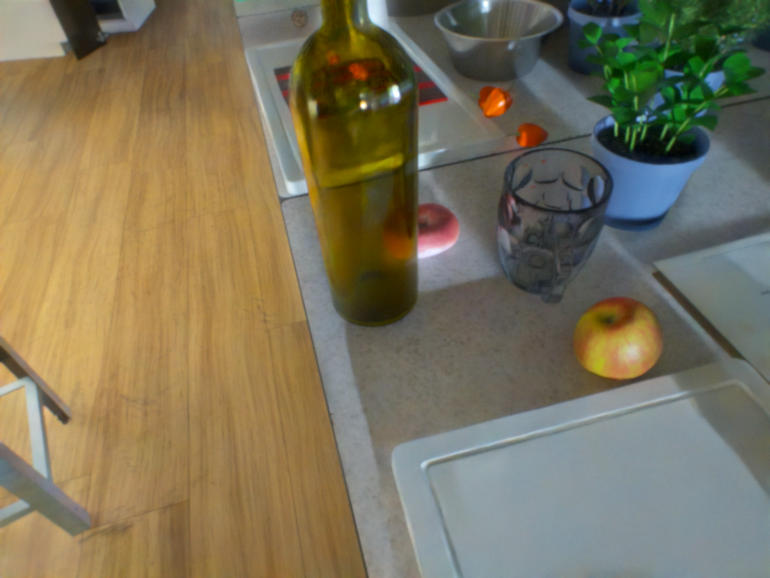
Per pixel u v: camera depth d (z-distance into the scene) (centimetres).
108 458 124.9
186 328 153.3
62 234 189.9
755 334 48.6
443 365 48.7
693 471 38.2
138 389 138.7
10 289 170.2
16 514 98.3
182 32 338.1
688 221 61.3
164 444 126.6
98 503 117.1
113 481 120.6
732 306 51.2
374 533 38.3
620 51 51.5
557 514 36.6
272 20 121.2
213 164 218.5
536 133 73.2
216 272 170.1
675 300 52.7
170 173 215.4
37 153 234.3
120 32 345.4
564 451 39.9
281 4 129.4
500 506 37.2
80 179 216.3
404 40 102.0
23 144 241.3
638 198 56.6
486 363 48.6
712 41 51.9
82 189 210.7
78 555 109.4
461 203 66.5
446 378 47.6
